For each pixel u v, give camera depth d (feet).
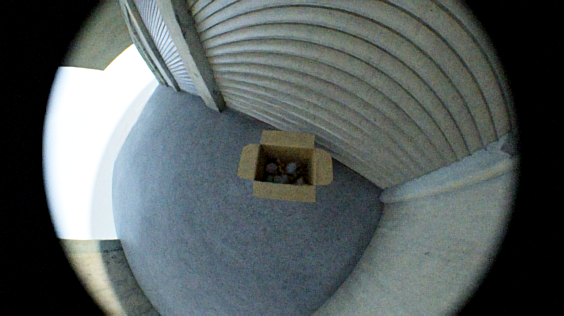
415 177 1.110
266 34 0.902
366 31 0.378
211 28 0.853
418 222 0.681
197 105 3.810
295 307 0.878
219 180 2.489
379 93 0.850
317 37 0.727
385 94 0.777
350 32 0.472
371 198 2.202
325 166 1.771
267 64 1.381
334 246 1.781
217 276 1.294
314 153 1.920
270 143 1.936
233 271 1.459
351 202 2.221
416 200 0.993
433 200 0.551
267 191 1.584
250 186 2.449
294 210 2.226
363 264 1.241
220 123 3.234
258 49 1.183
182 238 1.658
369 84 0.840
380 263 0.870
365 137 1.553
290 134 2.010
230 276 1.364
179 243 1.553
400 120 0.856
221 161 2.698
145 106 5.893
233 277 1.361
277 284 1.343
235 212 2.184
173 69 2.922
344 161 2.474
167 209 1.966
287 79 1.518
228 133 3.055
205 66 1.840
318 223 2.076
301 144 1.917
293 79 1.479
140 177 2.280
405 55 0.288
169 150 2.875
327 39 0.697
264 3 0.443
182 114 3.677
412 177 1.183
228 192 2.375
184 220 1.928
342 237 1.863
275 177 2.144
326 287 1.192
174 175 2.477
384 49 0.399
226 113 3.411
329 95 1.367
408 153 0.996
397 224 1.196
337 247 1.759
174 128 3.340
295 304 0.946
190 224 1.910
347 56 0.754
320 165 1.777
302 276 1.453
